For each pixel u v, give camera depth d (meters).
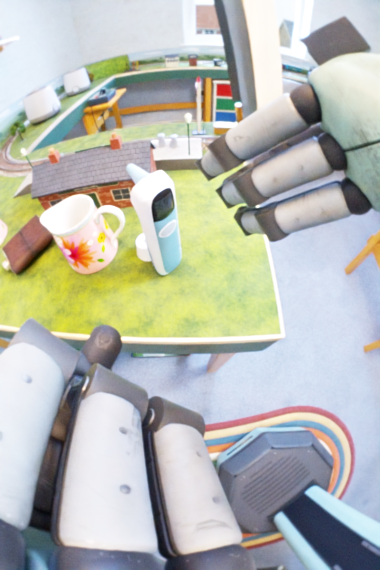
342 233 1.419
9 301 0.295
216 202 0.373
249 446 0.697
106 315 0.284
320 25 0.796
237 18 0.164
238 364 1.046
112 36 1.068
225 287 0.299
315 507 0.393
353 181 0.069
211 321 0.278
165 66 1.232
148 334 0.272
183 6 0.856
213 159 0.108
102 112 0.985
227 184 0.126
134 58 1.324
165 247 0.248
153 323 0.278
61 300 0.295
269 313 0.280
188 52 1.305
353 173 0.065
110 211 0.251
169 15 0.931
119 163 0.305
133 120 2.024
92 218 0.258
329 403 0.910
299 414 0.899
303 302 1.182
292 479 0.562
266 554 0.488
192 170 0.420
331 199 0.081
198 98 0.412
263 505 0.517
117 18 0.890
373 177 0.058
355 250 1.348
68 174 0.307
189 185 0.397
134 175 0.185
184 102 1.808
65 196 0.334
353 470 0.687
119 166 0.307
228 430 0.890
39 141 0.636
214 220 0.354
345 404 0.893
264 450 0.645
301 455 0.609
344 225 1.458
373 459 0.694
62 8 0.563
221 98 1.462
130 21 0.947
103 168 0.307
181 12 0.906
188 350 0.328
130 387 0.057
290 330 1.112
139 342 0.279
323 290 1.212
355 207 0.075
